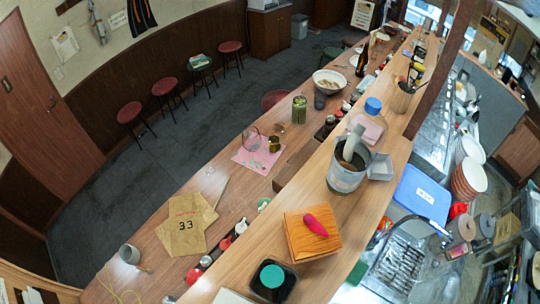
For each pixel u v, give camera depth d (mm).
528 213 760
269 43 2782
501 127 1493
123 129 2036
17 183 992
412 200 699
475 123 1173
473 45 2204
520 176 1479
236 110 2377
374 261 738
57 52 969
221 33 2415
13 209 967
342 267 515
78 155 1642
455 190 797
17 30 482
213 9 2087
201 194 899
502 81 1231
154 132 2239
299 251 484
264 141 1052
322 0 3255
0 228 662
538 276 448
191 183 929
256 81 2682
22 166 1023
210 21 2172
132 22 1410
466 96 1390
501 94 1308
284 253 544
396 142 748
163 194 1804
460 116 1118
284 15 2642
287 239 556
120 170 1955
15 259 702
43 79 964
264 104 1617
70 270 1281
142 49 1725
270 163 980
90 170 1852
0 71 493
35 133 1083
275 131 1087
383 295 655
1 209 763
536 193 776
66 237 1472
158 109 2324
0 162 747
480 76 1428
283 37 2931
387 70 1042
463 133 1079
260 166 972
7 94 654
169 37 1895
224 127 2236
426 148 847
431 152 813
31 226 1197
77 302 545
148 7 1440
